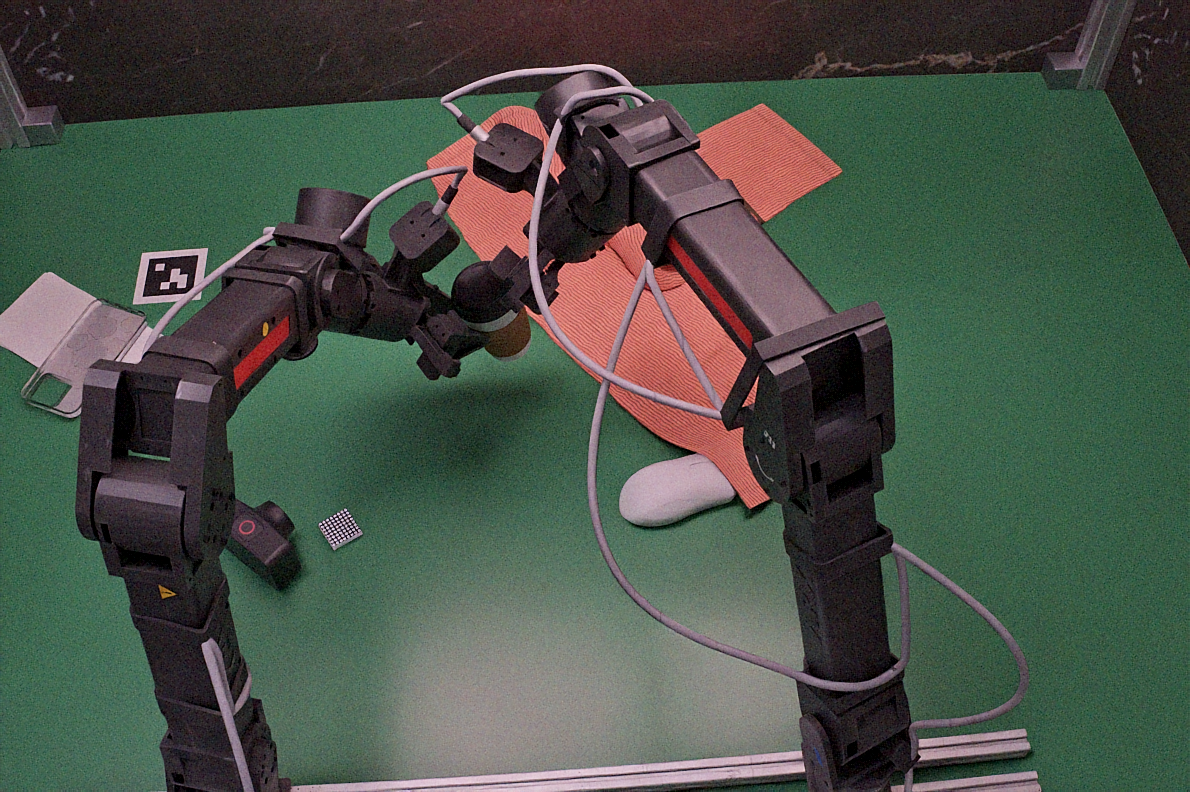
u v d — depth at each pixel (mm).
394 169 1508
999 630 858
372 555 1195
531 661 1131
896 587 1175
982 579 1179
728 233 826
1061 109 1579
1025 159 1522
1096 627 1148
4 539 1202
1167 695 1106
